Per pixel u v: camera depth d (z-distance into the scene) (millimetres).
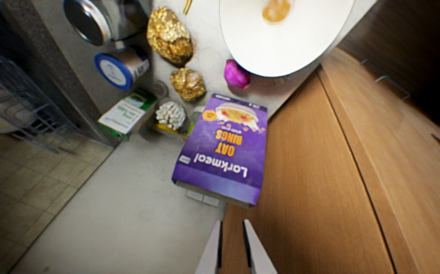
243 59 252
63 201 459
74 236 429
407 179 173
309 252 189
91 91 394
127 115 424
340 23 174
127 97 454
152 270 450
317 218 200
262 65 257
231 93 408
